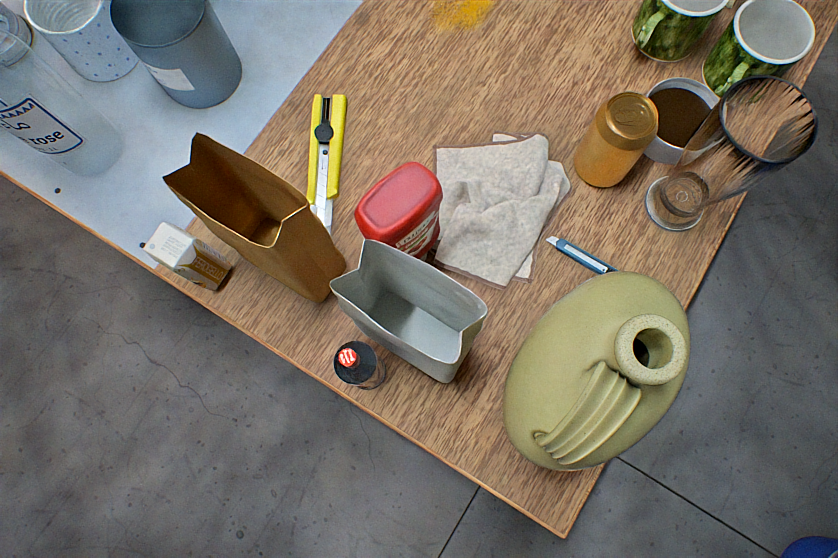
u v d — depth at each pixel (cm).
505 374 61.8
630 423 38.4
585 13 72.9
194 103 67.9
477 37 72.0
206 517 136.5
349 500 137.7
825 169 159.6
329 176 65.8
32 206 155.1
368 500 137.7
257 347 146.4
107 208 66.1
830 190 158.0
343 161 67.7
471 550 135.2
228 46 65.5
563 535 58.1
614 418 33.9
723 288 151.0
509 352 62.4
